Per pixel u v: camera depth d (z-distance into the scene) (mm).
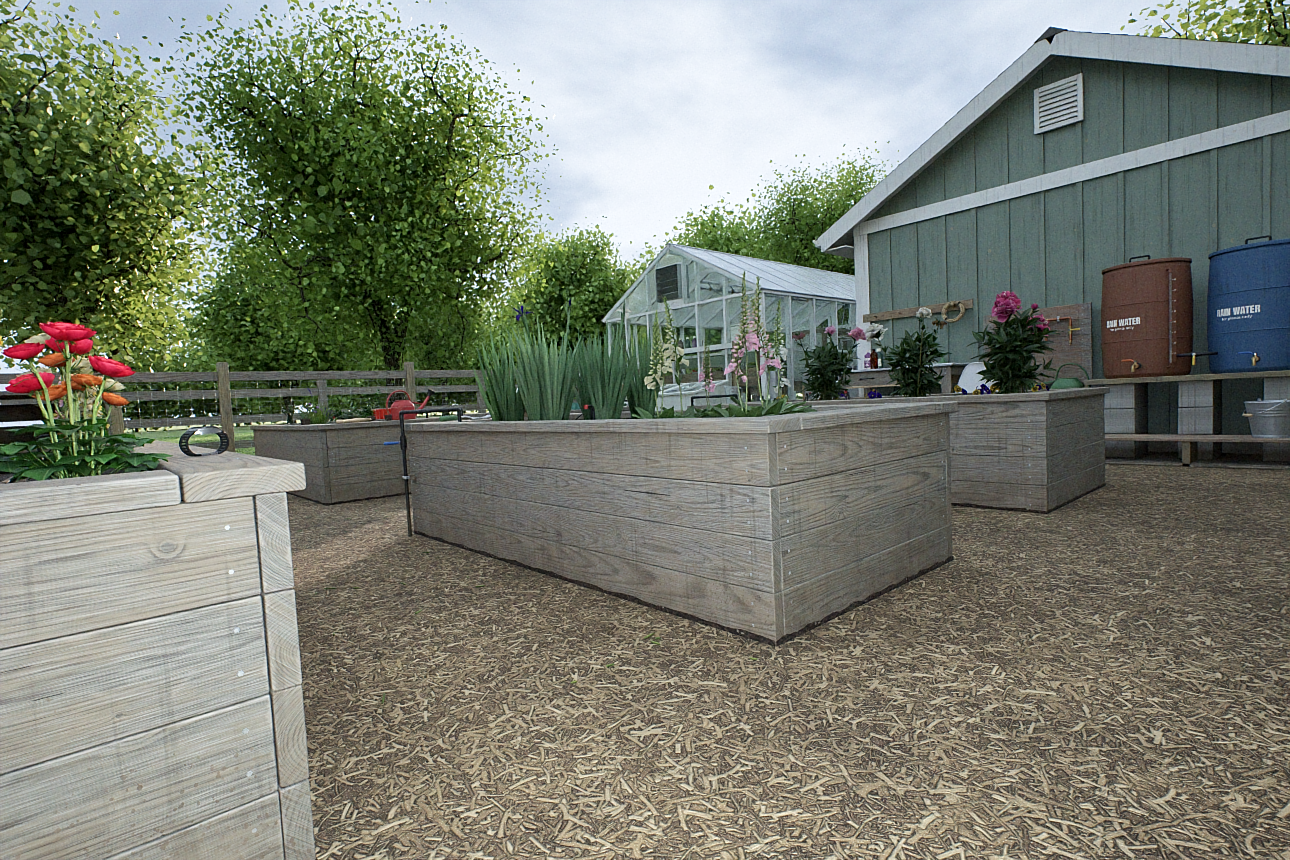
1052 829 932
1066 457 3319
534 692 1462
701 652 1643
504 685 1507
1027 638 1627
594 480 2189
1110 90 5456
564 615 1984
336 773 1172
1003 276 6187
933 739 1185
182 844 814
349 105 18825
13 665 711
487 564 2678
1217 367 4624
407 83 19291
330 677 1604
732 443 1712
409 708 1415
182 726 814
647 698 1405
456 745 1249
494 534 2759
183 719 820
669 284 9631
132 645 780
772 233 31367
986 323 6195
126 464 1037
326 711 1420
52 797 732
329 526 3789
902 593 2031
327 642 1852
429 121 19877
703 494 1807
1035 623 1724
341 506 4593
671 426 1851
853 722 1260
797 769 1112
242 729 858
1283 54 4516
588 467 2209
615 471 2098
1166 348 4787
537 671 1577
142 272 22642
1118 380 4966
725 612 1778
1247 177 4870
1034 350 3642
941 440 2307
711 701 1376
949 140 6239
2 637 703
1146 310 4819
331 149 18820
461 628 1913
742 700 1374
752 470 1668
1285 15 21545
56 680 735
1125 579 2058
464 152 21313
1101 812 964
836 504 1843
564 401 2739
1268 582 1960
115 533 767
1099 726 1201
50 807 731
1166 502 3252
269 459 991
